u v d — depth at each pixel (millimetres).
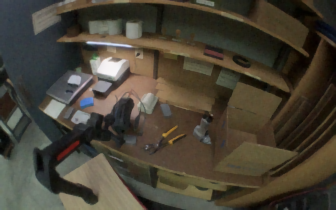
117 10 837
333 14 302
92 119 516
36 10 454
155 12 818
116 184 603
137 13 841
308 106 559
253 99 732
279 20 435
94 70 1098
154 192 1359
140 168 904
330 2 246
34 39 600
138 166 883
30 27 492
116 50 1062
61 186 265
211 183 1029
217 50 789
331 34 296
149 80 1152
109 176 623
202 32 856
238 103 772
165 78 1137
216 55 710
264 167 609
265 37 735
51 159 238
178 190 1289
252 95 719
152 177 1025
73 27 826
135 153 730
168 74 1122
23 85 647
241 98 748
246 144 458
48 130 1084
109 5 807
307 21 476
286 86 677
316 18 417
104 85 964
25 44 523
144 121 848
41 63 790
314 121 466
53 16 674
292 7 497
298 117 634
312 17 433
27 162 1081
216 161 702
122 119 712
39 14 511
